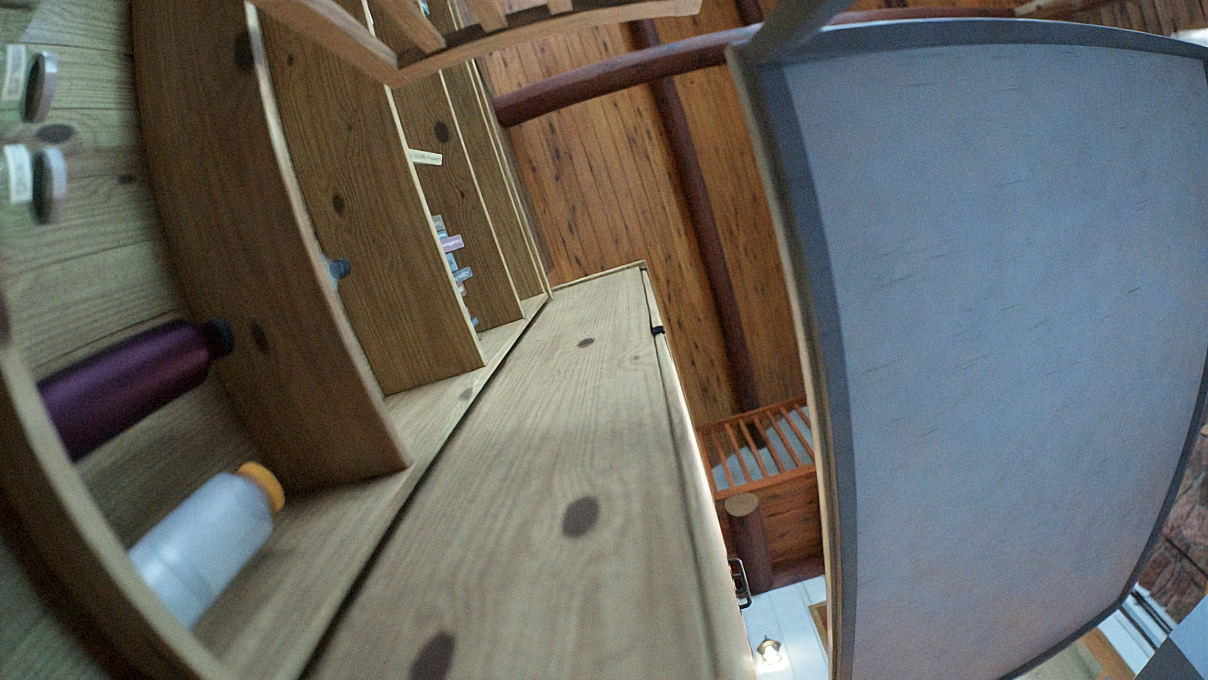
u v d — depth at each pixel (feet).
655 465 1.507
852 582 2.152
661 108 11.400
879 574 2.276
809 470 8.916
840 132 1.527
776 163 1.552
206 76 1.176
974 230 1.629
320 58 2.177
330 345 1.548
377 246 2.587
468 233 3.720
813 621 7.982
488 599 1.094
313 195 2.470
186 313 1.467
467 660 0.897
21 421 0.349
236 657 0.792
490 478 1.738
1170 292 1.669
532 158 10.302
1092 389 1.891
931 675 2.812
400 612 1.097
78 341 0.892
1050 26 1.189
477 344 2.807
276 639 0.865
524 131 10.097
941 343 1.800
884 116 1.496
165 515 1.114
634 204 11.823
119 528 0.889
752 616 8.673
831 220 1.640
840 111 1.500
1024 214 1.591
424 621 1.049
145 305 1.242
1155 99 1.278
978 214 1.605
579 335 3.363
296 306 1.497
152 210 1.306
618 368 2.480
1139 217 1.536
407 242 2.582
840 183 1.592
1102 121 1.390
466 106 4.295
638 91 11.408
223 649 0.820
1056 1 5.994
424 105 3.354
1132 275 1.651
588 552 1.188
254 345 1.551
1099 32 1.145
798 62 1.419
